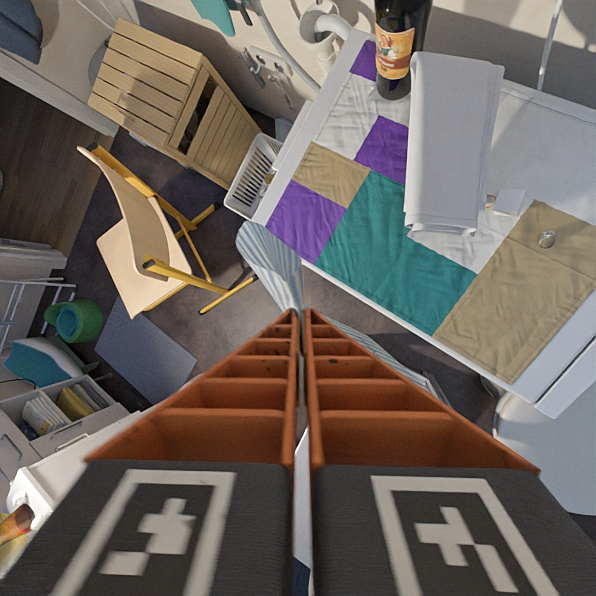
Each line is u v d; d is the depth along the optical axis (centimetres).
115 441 5.3
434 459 6.1
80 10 133.6
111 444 5.2
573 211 39.1
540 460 75.1
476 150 36.3
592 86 43.7
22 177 207.3
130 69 95.7
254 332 150.5
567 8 36.6
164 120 92.0
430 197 35.9
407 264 46.2
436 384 107.9
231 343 155.4
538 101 39.8
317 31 56.1
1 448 114.8
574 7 36.1
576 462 72.6
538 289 40.7
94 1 122.9
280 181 52.9
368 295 48.4
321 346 9.3
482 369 43.4
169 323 168.8
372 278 48.1
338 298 135.2
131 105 96.2
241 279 151.8
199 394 7.2
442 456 6.1
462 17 44.8
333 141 49.3
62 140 192.1
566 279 39.6
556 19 33.5
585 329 39.2
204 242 158.5
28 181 205.3
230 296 154.4
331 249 50.2
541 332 40.8
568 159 38.9
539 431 74.9
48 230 200.4
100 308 186.9
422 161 35.7
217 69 117.8
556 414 40.7
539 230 40.4
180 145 138.0
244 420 6.0
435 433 5.9
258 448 6.3
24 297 185.8
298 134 51.4
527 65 46.2
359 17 55.4
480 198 39.5
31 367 175.4
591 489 71.8
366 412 5.9
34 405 141.2
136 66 94.8
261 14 57.5
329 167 49.7
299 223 51.9
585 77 43.0
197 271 160.8
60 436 130.7
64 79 142.5
